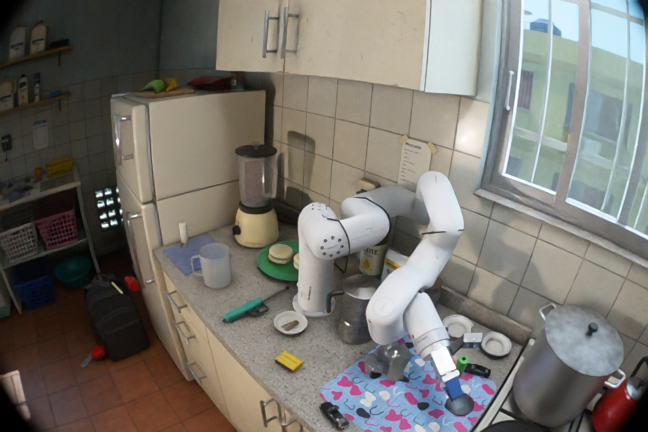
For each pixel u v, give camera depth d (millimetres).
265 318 925
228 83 1473
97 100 2103
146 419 1267
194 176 1239
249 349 809
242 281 1072
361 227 793
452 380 562
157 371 1584
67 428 1007
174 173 1173
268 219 1242
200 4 1707
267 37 876
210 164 1273
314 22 741
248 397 923
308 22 754
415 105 942
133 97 1210
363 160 1136
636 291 547
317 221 810
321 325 917
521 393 604
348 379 741
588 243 653
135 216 1139
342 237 787
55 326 1645
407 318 694
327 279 920
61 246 1845
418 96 926
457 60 674
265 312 948
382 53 638
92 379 1382
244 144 1355
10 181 1634
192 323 1117
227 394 1104
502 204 815
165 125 1083
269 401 757
